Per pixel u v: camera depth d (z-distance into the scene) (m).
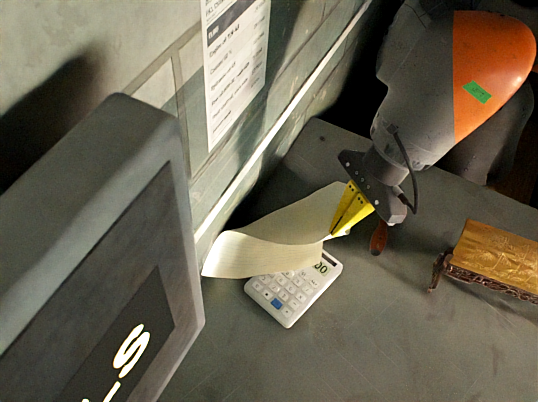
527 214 0.896
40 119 0.298
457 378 0.704
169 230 0.306
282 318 0.733
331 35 0.884
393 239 0.845
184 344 0.461
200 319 0.483
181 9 0.392
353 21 0.983
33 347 0.215
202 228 0.666
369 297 0.776
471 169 1.053
